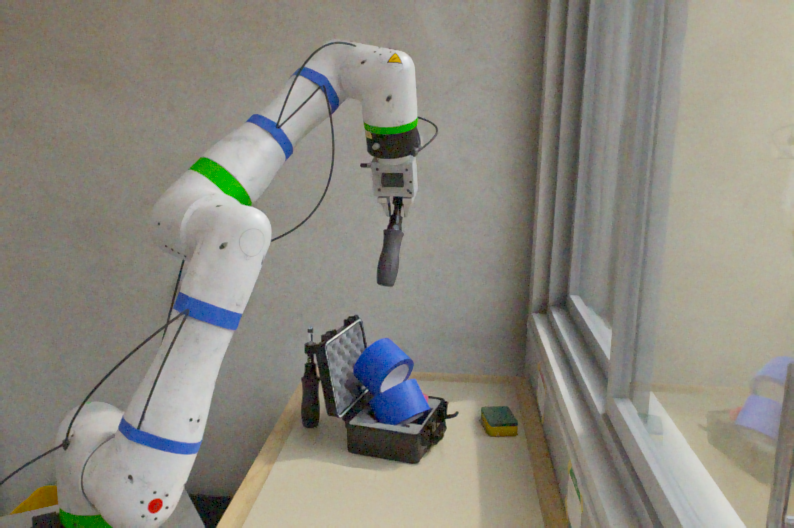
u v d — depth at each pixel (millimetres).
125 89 2035
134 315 2168
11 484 2313
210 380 1121
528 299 2071
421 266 2075
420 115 1991
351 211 2058
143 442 1067
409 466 1472
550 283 1931
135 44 2008
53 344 2206
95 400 2233
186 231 1174
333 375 1522
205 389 1114
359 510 1307
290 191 2059
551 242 1936
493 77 1957
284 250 2095
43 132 2077
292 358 2159
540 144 1922
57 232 2134
